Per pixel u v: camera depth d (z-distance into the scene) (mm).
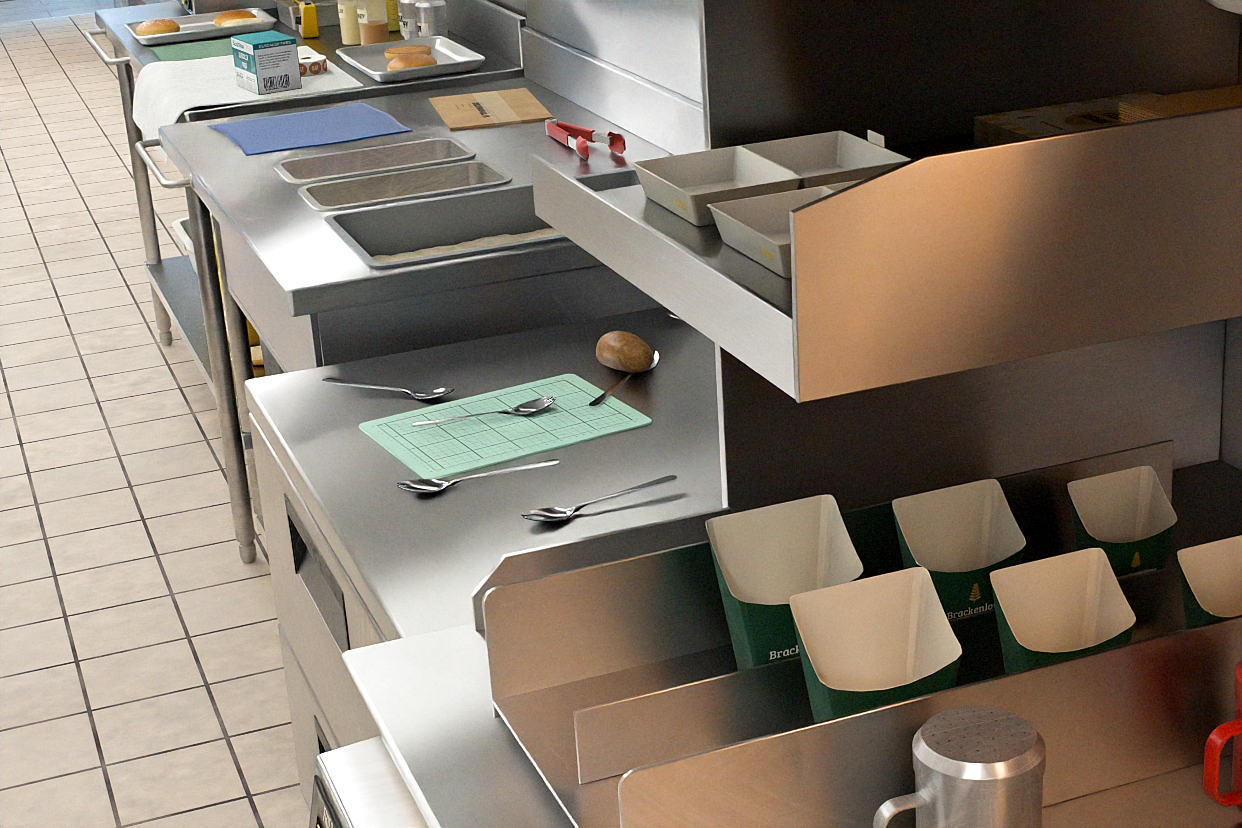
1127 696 1366
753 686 1432
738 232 1392
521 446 2336
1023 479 1644
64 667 3632
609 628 1546
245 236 2938
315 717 2555
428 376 2598
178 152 3506
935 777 1226
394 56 4107
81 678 3589
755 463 1734
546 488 2218
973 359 1185
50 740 3380
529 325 2817
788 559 1532
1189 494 1849
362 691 1592
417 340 2764
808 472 1757
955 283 1164
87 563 4063
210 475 4477
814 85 1639
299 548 2468
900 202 1133
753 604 1464
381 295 2708
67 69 9528
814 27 1622
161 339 5377
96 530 4222
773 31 1611
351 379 2606
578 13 3614
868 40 1644
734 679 1425
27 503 4389
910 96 1674
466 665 1620
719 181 1593
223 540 4130
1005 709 1331
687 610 1567
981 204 1153
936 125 1692
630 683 1541
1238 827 1333
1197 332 1862
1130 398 1858
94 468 4563
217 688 3518
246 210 3080
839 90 1649
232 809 3135
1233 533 1764
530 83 3885
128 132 5170
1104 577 1443
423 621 1925
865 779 1307
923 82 1674
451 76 3951
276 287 2731
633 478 2229
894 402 1766
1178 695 1382
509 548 2072
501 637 1514
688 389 2490
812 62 1632
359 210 3020
